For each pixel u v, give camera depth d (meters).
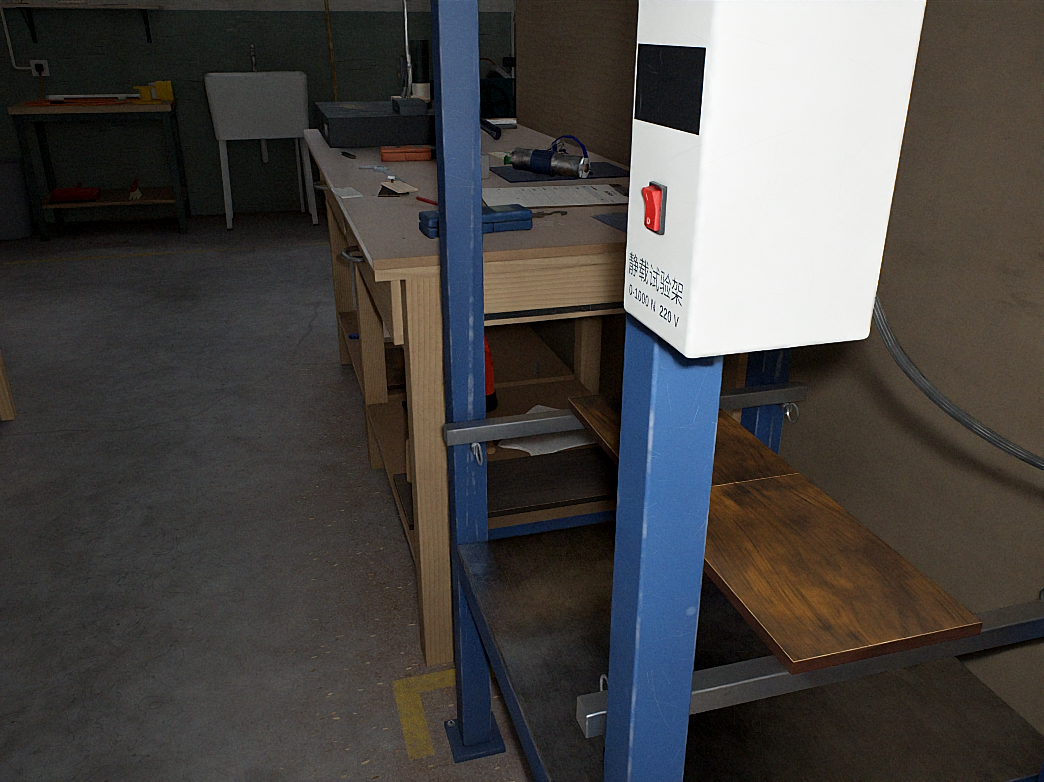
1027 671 1.158
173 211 5.496
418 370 1.455
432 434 1.507
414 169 2.146
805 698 1.034
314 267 4.422
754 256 0.433
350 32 5.393
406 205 1.732
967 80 1.144
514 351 2.736
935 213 1.223
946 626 0.806
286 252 4.705
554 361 2.657
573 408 1.270
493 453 2.093
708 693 0.752
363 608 1.864
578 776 0.927
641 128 0.467
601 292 1.512
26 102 4.877
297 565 2.011
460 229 1.147
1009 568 1.167
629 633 0.644
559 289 1.487
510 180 1.978
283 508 2.245
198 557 2.041
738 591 0.854
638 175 0.478
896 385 1.339
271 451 2.540
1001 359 1.140
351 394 2.926
